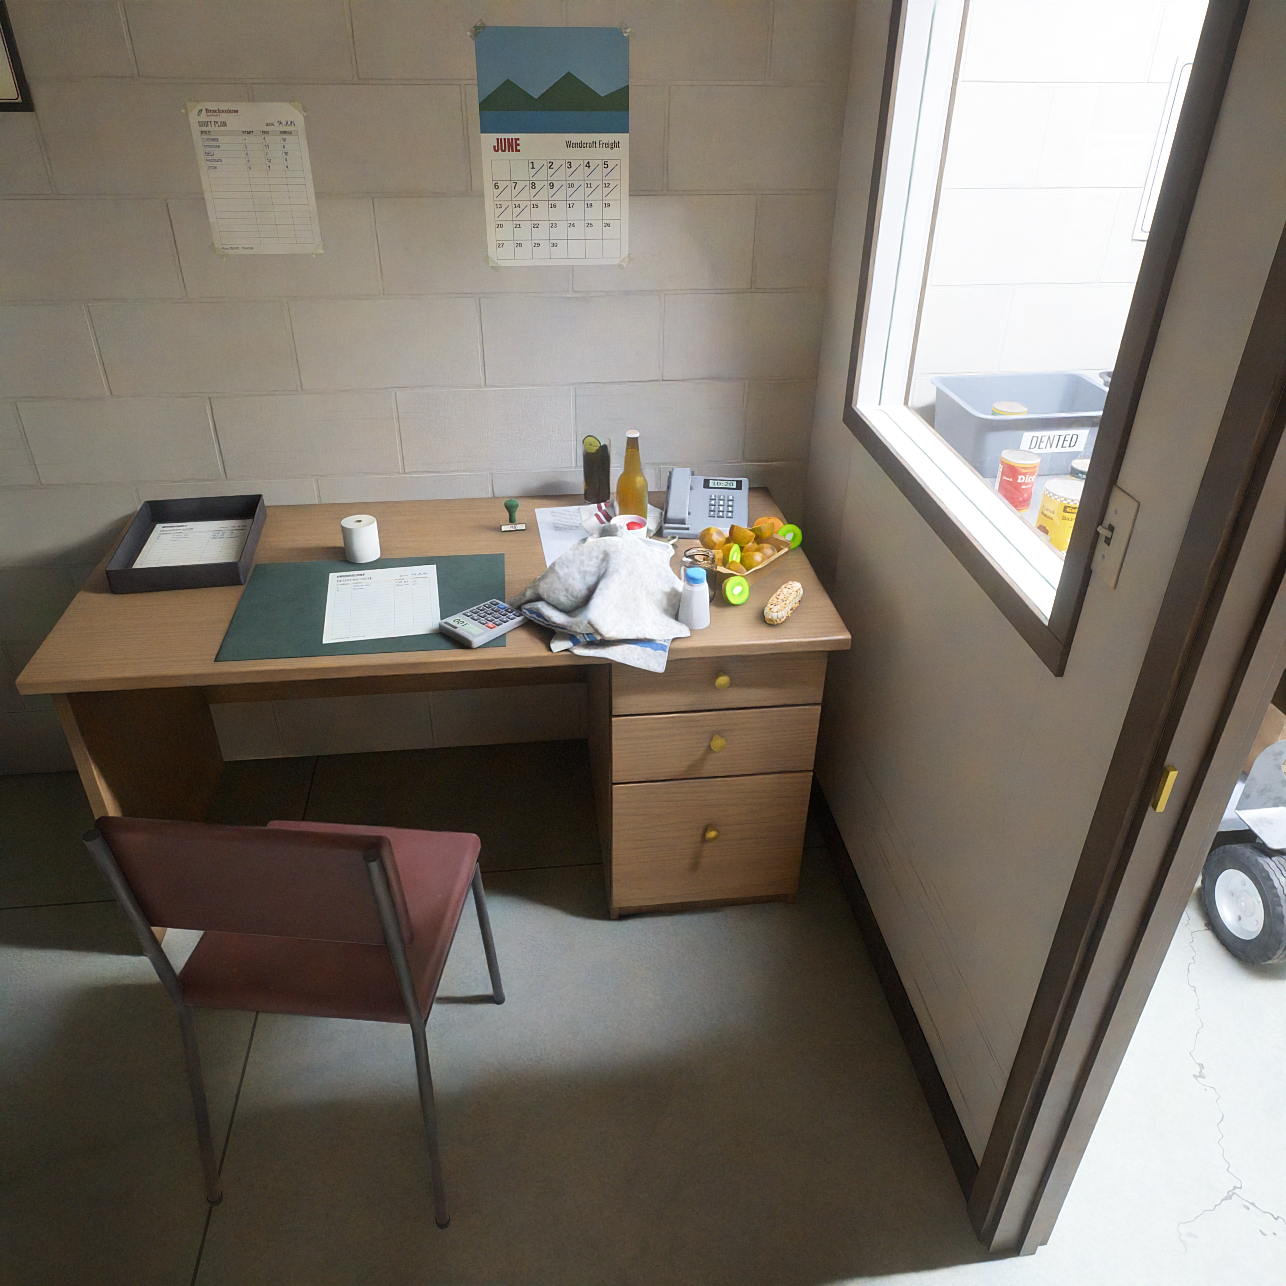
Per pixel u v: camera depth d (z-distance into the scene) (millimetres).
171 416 2280
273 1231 1720
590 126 2071
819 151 2148
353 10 1923
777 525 2241
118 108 1961
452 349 2275
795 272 2274
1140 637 1189
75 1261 1676
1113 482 1217
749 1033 2062
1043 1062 1465
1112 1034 1398
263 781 2714
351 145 2041
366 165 2063
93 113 1961
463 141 2060
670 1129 1884
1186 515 1095
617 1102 1929
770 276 2272
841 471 2266
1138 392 1160
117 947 2233
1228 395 1020
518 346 2289
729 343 2341
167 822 1339
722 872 2253
